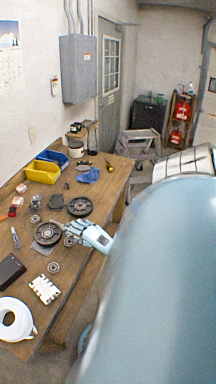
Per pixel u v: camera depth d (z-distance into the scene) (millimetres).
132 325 51
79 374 55
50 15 757
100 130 2175
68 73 1102
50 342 864
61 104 1282
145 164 2844
